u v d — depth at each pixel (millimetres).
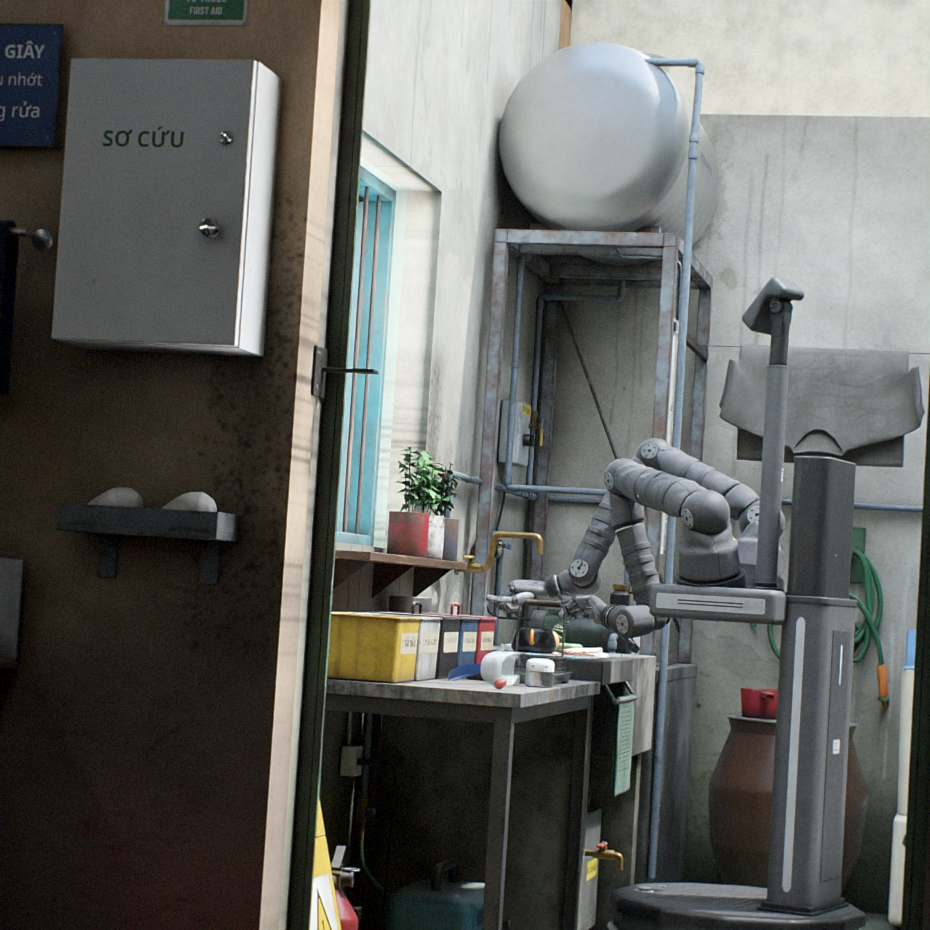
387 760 5851
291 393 3603
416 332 6363
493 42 6900
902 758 6982
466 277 6709
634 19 8025
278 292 3618
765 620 5345
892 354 7194
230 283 3489
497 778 4764
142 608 3634
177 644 3618
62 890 3633
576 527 7750
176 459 3638
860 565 7526
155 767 3612
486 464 6865
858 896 7465
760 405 7261
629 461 5738
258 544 3599
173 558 3628
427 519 5890
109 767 3629
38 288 3710
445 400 6531
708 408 7677
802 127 7669
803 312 7628
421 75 6089
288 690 3642
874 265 7586
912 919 3486
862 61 7839
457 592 6796
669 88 6854
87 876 3626
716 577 5429
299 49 3637
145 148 3534
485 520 6854
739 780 7079
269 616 3587
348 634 4858
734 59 7937
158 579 3632
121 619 3641
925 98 7783
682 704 7273
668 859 7128
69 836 3637
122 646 3638
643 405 7727
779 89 7896
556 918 5728
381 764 5854
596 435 7756
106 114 3552
